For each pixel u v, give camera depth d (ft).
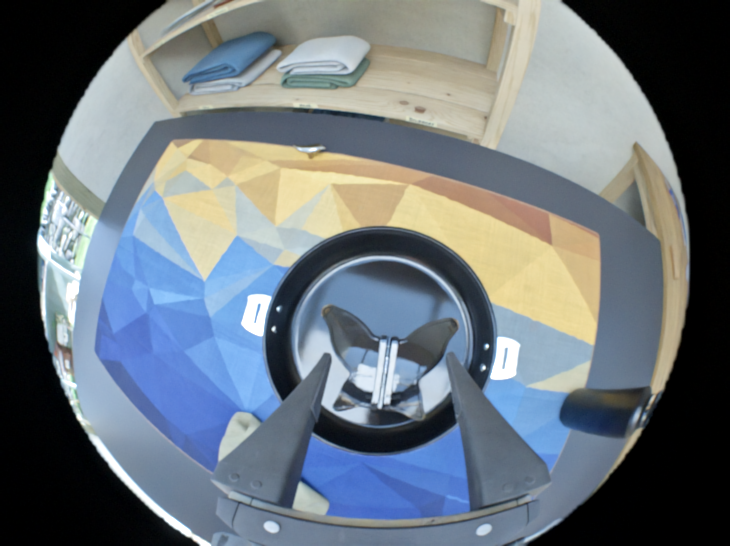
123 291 1.445
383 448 0.909
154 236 1.554
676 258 1.011
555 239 1.293
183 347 1.282
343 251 1.282
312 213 1.458
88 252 1.659
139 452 1.019
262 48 2.059
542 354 1.111
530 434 0.978
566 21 0.896
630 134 1.619
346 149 1.598
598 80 1.375
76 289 4.473
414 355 0.524
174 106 2.388
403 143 1.578
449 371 0.492
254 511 0.187
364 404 0.496
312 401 0.417
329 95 2.048
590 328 1.104
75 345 1.340
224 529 0.822
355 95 2.016
